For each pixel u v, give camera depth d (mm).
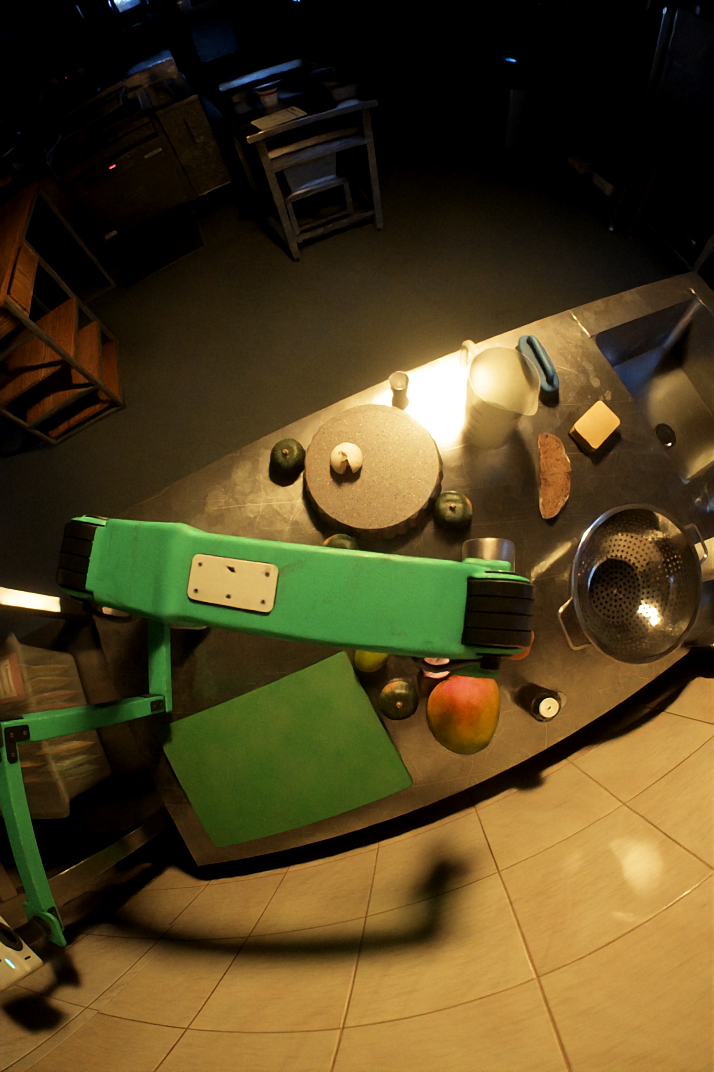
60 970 328
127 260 2424
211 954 429
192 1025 235
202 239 2351
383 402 945
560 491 834
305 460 882
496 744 739
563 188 2147
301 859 788
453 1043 164
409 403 935
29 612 777
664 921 203
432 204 2191
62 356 1566
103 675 943
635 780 515
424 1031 194
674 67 802
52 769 731
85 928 516
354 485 855
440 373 947
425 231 2130
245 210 2378
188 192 2206
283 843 732
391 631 287
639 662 615
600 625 740
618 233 2003
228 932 503
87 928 517
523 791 713
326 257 2155
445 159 2319
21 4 669
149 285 2304
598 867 364
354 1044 193
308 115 1330
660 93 983
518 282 1969
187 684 845
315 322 2040
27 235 1853
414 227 2148
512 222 2090
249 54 3622
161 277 2306
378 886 568
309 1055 180
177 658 862
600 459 850
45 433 2131
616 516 718
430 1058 150
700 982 96
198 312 2171
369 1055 171
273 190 1673
